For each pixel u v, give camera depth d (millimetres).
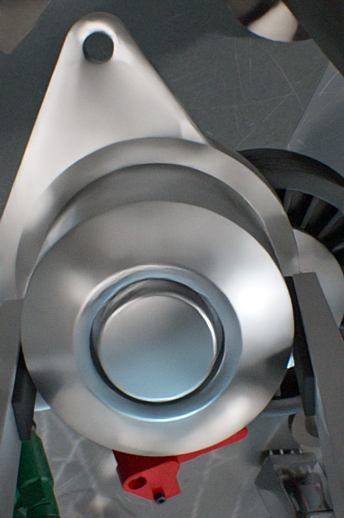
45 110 211
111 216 184
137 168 209
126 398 190
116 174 209
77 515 522
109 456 499
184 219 184
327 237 243
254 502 567
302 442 470
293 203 240
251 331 188
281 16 328
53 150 213
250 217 202
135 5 326
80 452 489
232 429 197
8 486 179
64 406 194
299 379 195
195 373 187
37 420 465
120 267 183
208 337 185
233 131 371
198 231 184
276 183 232
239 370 189
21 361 197
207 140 214
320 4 287
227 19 340
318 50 360
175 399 192
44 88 335
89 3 320
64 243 186
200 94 356
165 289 183
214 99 359
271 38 335
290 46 355
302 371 188
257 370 191
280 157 251
